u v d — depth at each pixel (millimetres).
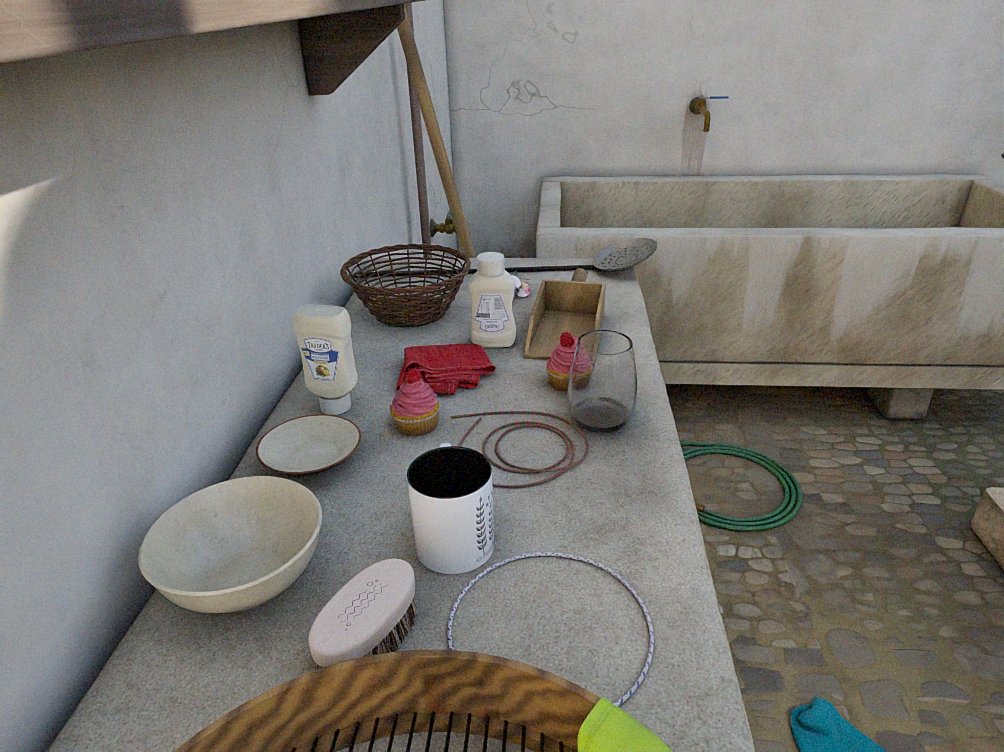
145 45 678
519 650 597
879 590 1674
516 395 965
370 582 608
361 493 786
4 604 515
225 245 850
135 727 543
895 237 1950
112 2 312
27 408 534
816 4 2297
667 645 598
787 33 2346
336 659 547
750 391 2488
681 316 2119
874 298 2042
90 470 609
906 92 2408
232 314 872
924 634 1560
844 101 2437
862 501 1957
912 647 1531
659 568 676
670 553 693
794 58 2382
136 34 330
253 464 839
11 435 519
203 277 798
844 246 1972
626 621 621
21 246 526
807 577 1715
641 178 2557
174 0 362
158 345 710
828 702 1393
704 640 601
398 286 1323
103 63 617
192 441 781
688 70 2425
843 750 1319
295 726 499
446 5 2381
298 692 485
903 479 2037
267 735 487
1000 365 2123
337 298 1290
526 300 1251
